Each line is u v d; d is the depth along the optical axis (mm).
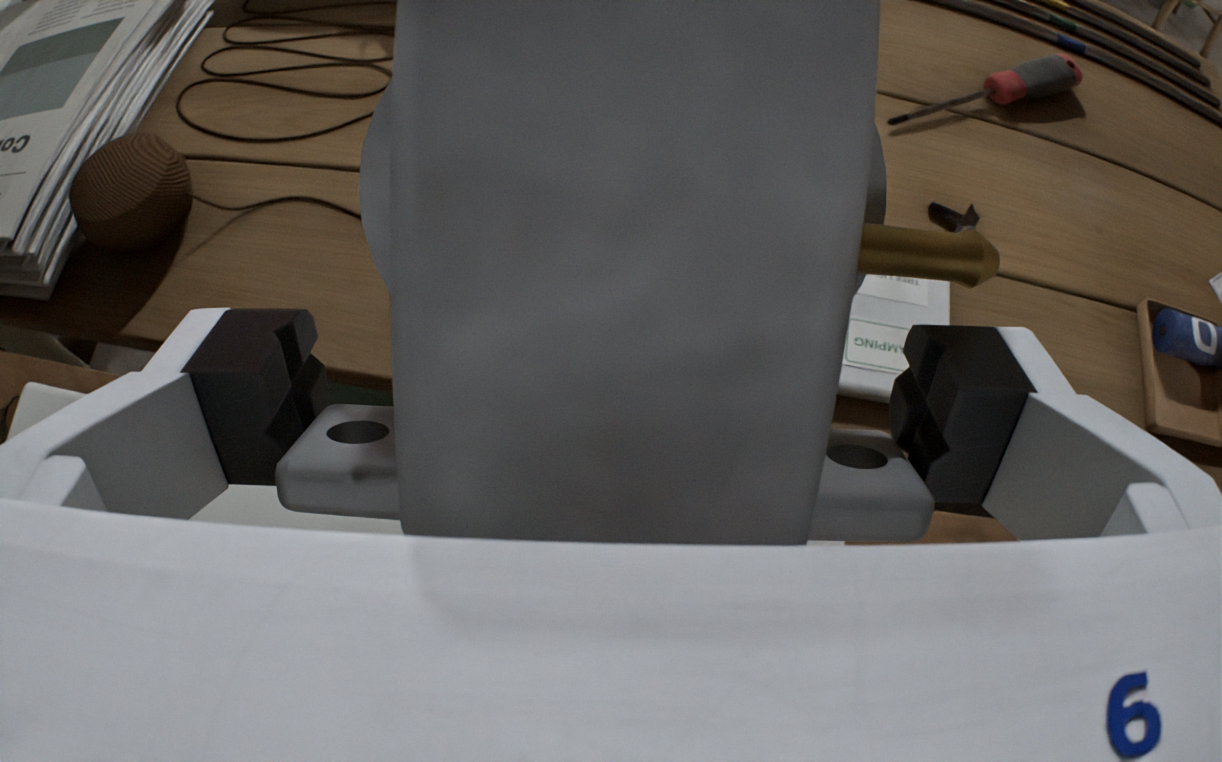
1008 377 84
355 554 52
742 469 74
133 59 467
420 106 62
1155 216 512
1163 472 68
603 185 65
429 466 75
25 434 72
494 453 75
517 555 52
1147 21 1765
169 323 459
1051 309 478
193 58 539
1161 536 52
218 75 530
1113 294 484
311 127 511
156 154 430
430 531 78
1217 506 63
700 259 67
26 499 64
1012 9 588
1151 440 73
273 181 496
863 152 63
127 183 418
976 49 561
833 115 62
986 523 347
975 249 90
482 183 65
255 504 228
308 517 227
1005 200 506
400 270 68
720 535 77
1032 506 85
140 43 469
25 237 411
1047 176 517
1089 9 608
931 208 494
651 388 72
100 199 416
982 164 516
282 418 93
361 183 99
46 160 414
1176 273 494
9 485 65
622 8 59
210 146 506
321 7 554
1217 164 544
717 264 67
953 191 506
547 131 63
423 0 59
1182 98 562
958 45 561
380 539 53
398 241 68
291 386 97
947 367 86
